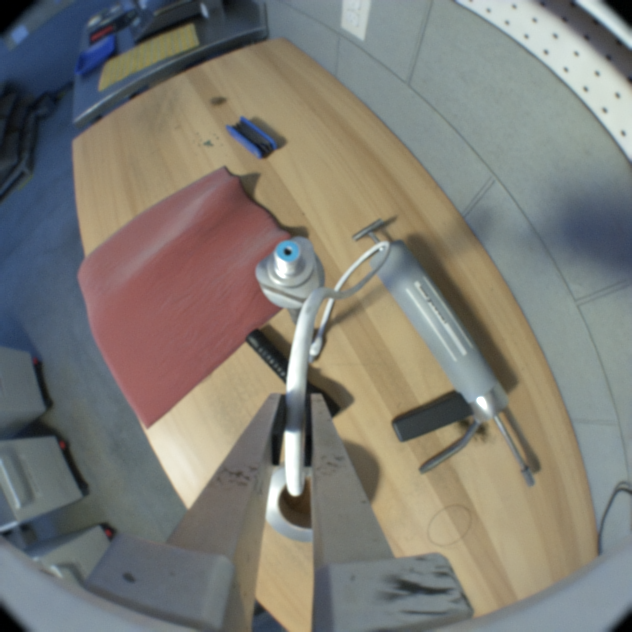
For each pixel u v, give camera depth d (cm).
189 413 41.1
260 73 54.2
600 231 23.9
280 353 40.9
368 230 43.1
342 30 40.8
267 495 6.6
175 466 39.5
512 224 37.9
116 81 56.2
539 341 43.5
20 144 164.0
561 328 37.2
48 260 140.8
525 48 18.0
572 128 20.1
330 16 39.8
